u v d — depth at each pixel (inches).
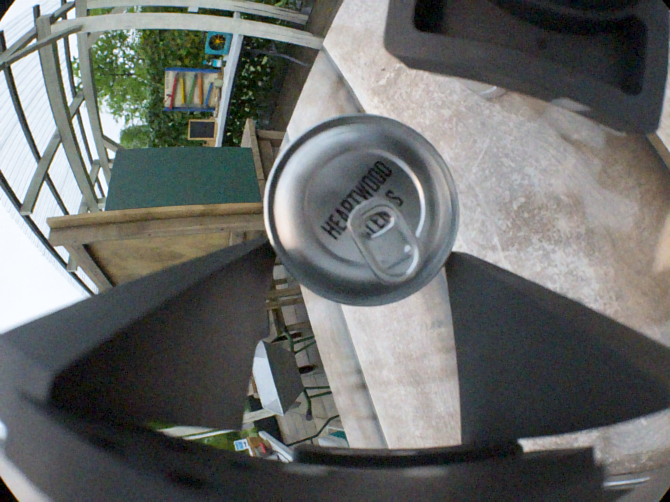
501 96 7.96
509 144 8.11
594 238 5.94
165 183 31.49
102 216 25.75
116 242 30.94
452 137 10.21
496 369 2.49
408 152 4.11
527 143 7.51
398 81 12.35
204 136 94.42
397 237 4.08
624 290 5.11
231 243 40.59
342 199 4.04
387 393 15.32
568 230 6.67
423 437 12.63
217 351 2.37
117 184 28.22
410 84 11.70
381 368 15.72
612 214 5.37
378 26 12.85
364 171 4.08
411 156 4.11
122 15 41.36
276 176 4.03
